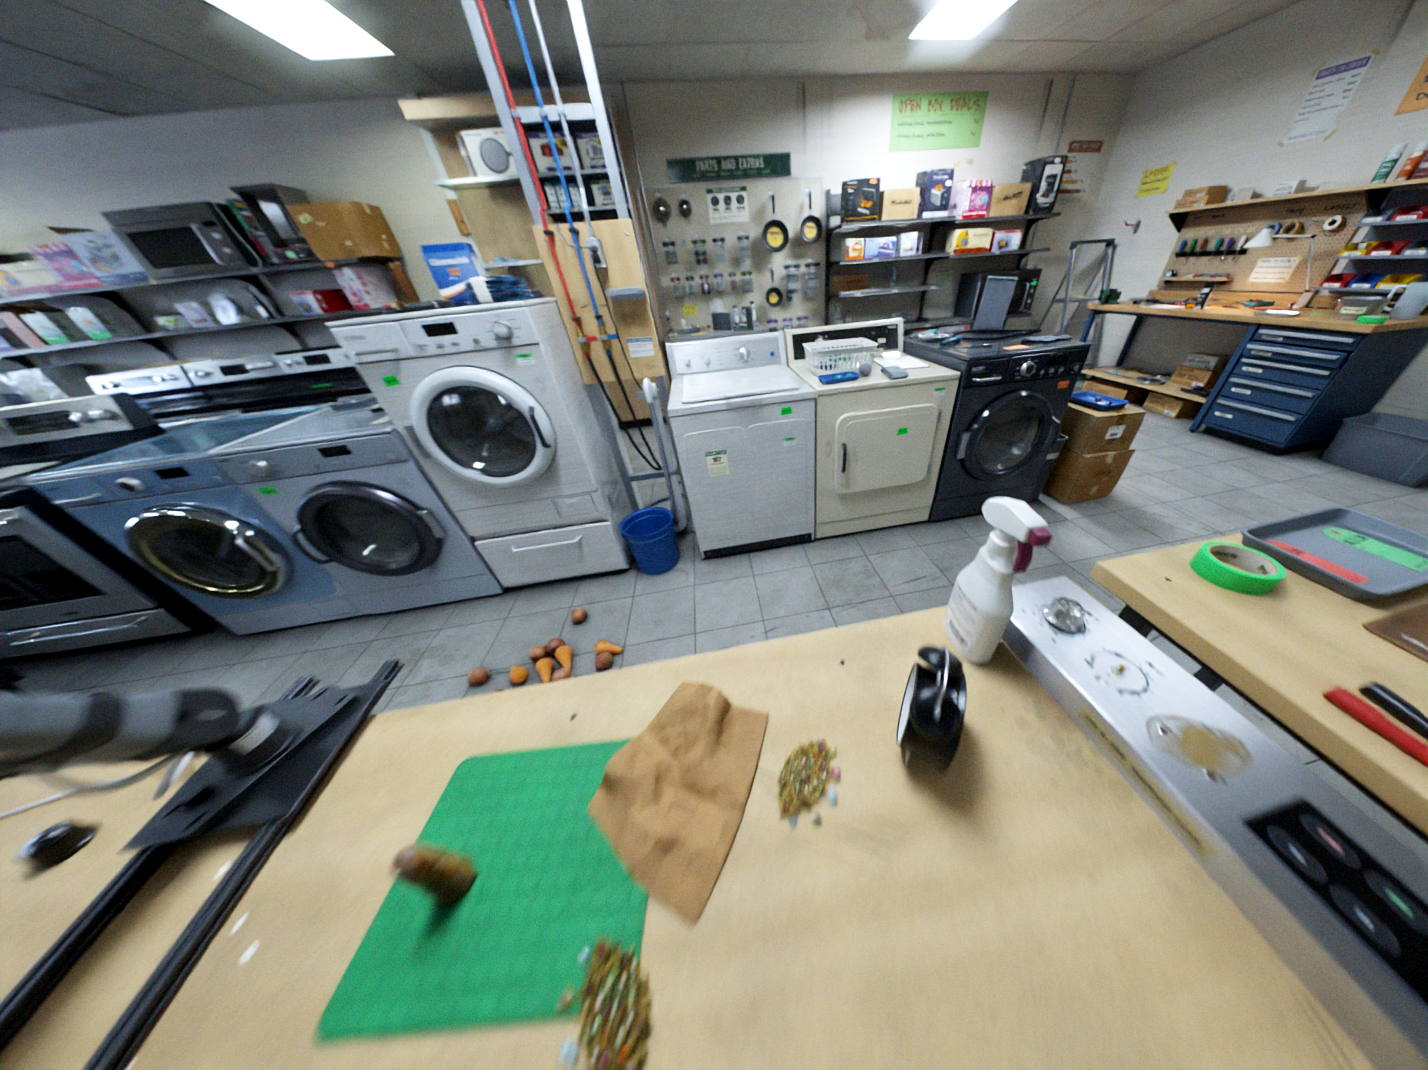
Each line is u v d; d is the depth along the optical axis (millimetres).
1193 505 2225
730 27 2464
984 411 1867
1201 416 2992
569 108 1330
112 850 426
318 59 2330
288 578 1726
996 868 364
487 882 382
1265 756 379
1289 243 2775
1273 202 2830
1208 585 589
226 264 2914
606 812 419
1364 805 996
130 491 1400
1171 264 3527
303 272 3328
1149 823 381
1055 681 492
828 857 382
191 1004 321
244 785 447
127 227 2698
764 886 367
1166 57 3240
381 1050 296
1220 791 359
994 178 3829
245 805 437
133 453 1491
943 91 3382
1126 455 2197
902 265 4150
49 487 1361
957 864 369
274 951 349
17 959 349
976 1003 296
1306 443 2593
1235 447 2797
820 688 540
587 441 1746
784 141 3402
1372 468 2327
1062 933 323
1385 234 2357
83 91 2305
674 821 409
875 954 323
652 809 411
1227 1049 265
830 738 481
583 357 1759
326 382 3135
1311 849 316
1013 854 371
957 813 404
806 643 607
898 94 3342
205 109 2693
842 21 2496
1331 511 679
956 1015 292
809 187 3604
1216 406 2894
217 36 2026
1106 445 2145
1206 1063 261
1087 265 4325
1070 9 2514
